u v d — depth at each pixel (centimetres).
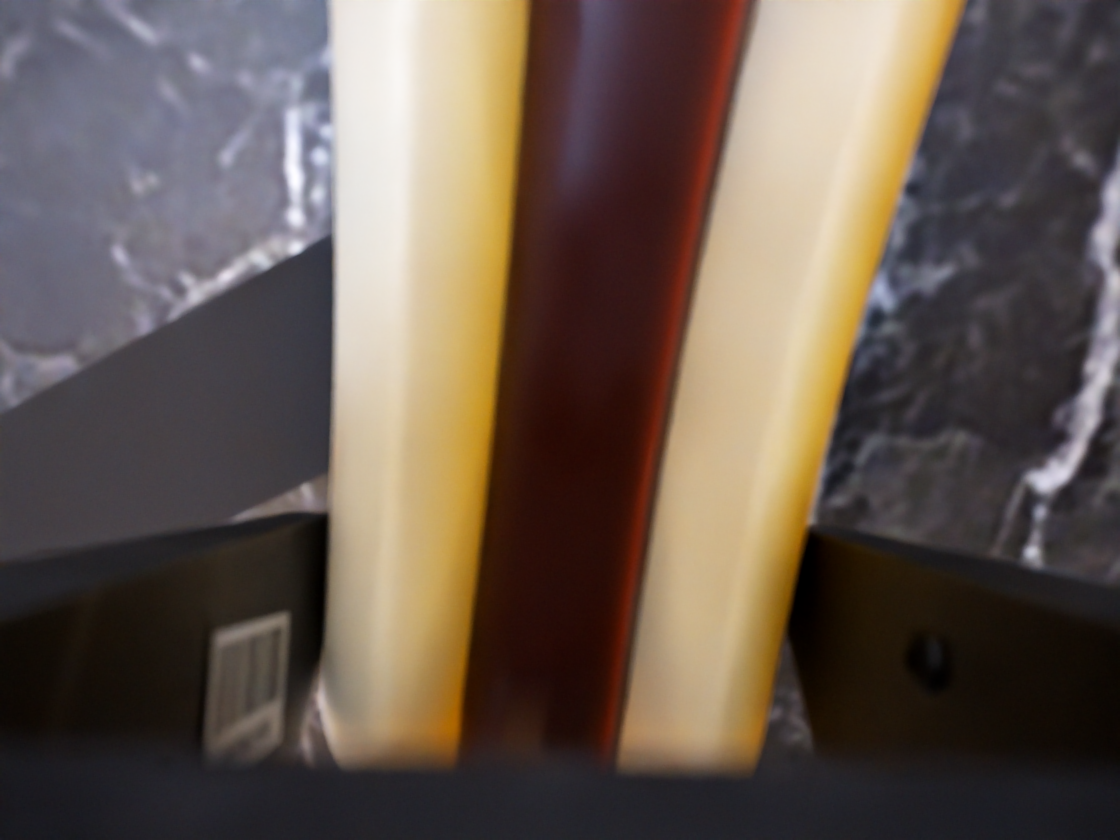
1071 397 13.4
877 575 9.1
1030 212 12.3
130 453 14.5
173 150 12.4
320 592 11.6
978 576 7.4
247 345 13.6
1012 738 6.5
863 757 9.3
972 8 11.3
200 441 14.3
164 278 13.2
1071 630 5.8
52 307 13.5
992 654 6.8
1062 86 11.6
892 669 8.6
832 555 10.4
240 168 12.5
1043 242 12.5
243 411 14.1
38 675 5.1
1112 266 12.6
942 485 14.1
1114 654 5.4
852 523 14.5
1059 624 5.9
